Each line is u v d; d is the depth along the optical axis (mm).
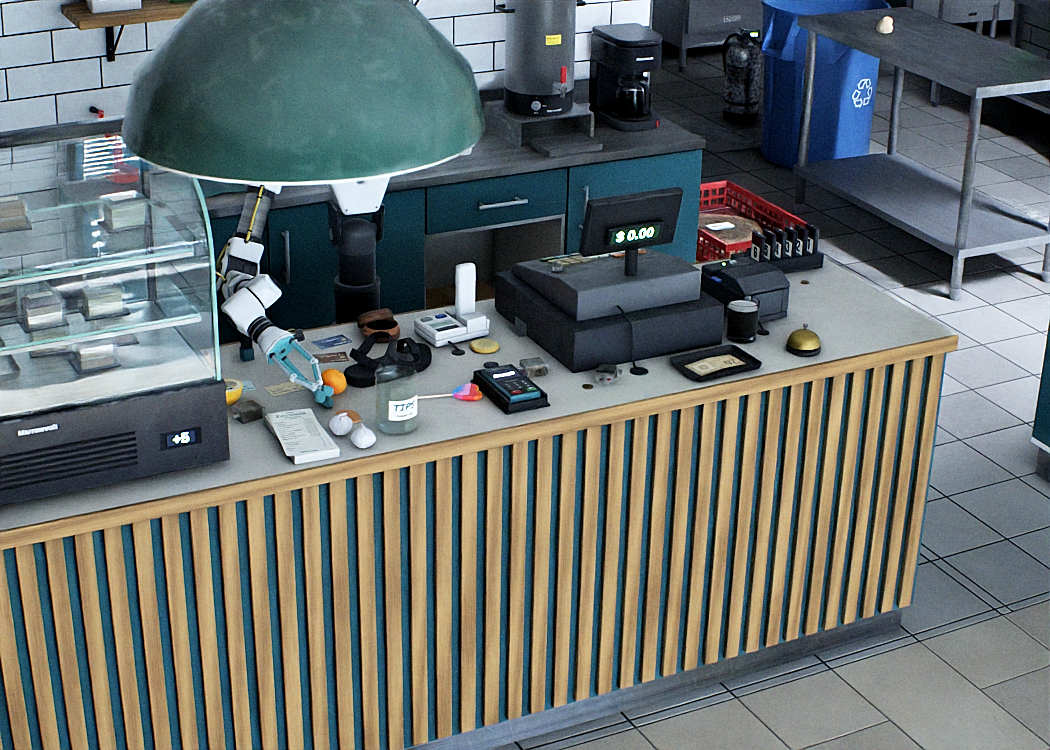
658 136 6005
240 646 3882
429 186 5596
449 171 5620
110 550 3641
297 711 4023
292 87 1689
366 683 4081
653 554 4327
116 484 3679
